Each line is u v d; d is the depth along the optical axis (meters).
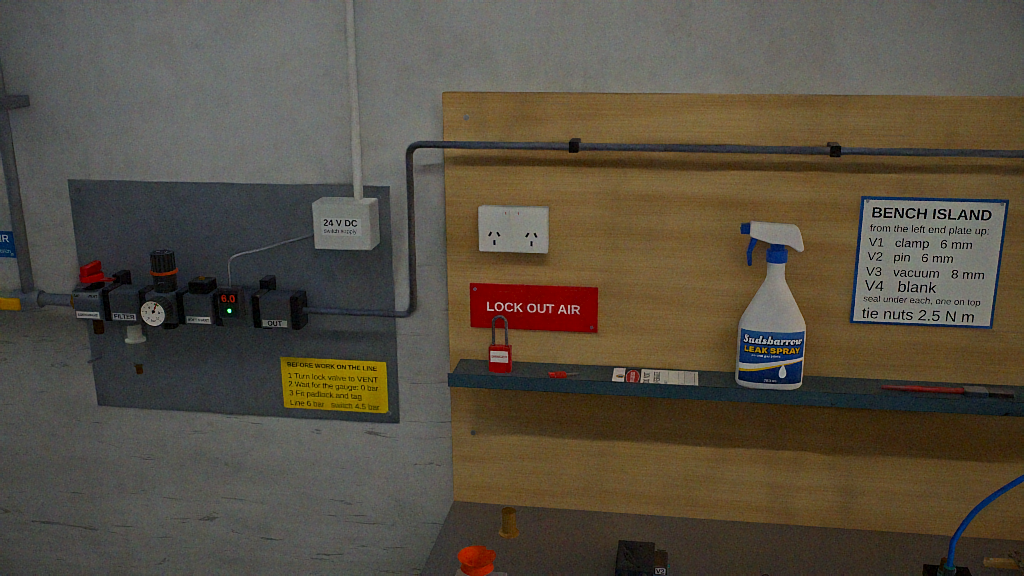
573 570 1.641
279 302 1.735
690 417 1.747
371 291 1.792
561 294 1.714
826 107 1.565
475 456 1.834
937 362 1.651
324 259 1.789
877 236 1.605
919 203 1.580
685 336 1.707
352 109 1.678
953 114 1.538
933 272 1.607
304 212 1.769
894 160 1.571
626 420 1.767
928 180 1.572
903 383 1.653
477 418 1.812
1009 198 1.560
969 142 1.546
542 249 1.672
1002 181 1.554
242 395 1.894
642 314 1.708
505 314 1.740
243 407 1.901
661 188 1.642
